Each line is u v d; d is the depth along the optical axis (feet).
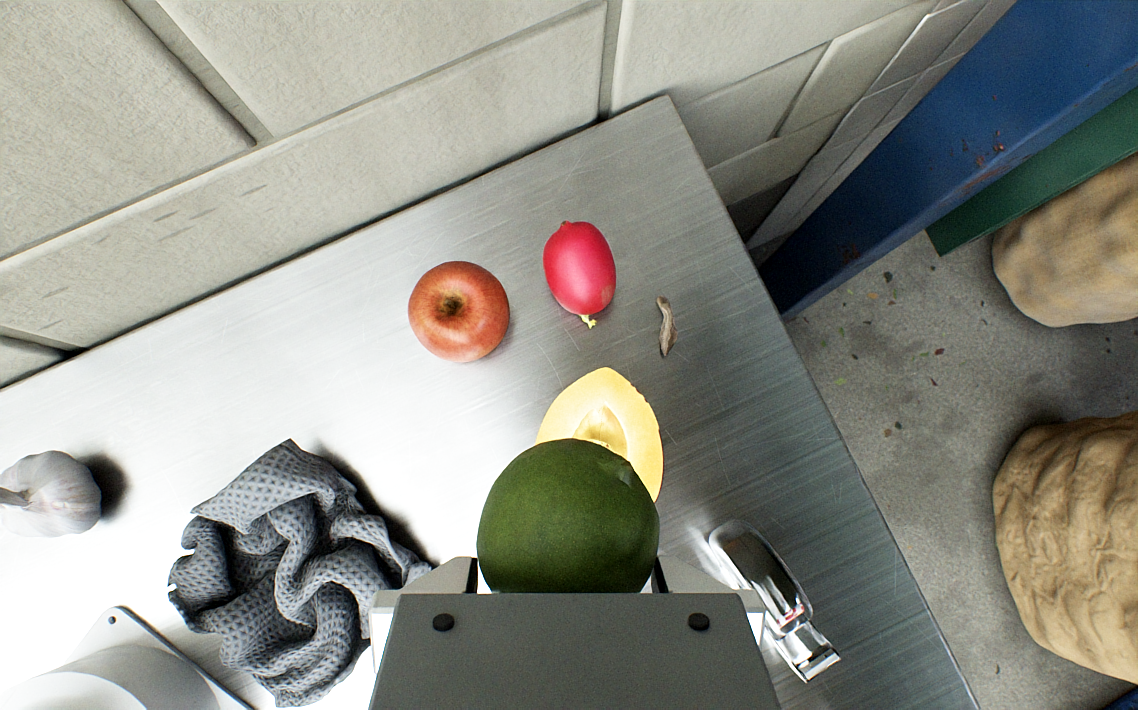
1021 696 4.411
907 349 4.659
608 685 0.691
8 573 1.734
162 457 1.767
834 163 3.515
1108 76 1.610
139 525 1.748
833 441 1.776
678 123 1.871
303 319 1.808
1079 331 4.676
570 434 1.656
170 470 1.763
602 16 1.461
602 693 0.682
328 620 1.637
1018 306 4.501
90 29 0.959
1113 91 1.765
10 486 1.622
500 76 1.501
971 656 4.437
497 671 0.704
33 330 1.637
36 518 1.612
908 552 4.509
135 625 1.703
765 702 0.675
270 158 1.417
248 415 1.779
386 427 1.777
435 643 0.736
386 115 1.453
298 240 1.793
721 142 2.505
